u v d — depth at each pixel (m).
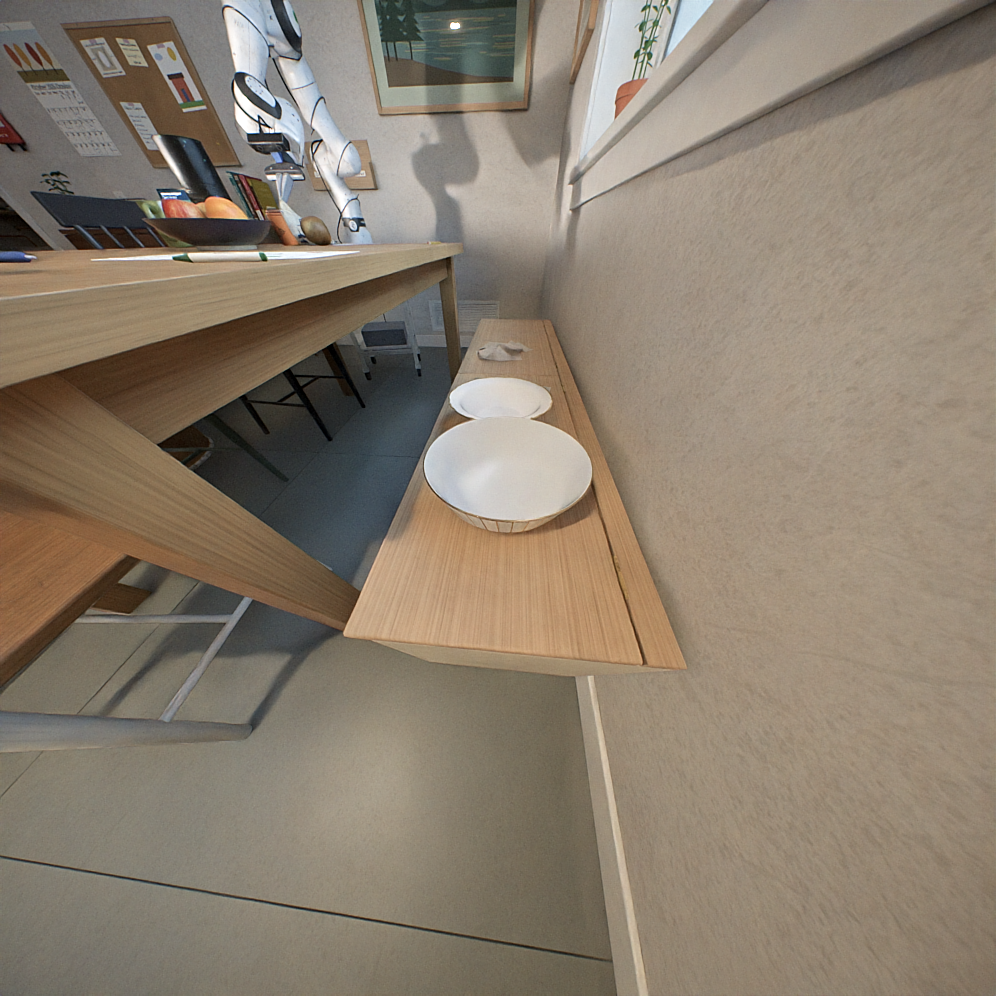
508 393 0.597
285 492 1.019
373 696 0.565
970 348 0.118
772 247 0.213
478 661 0.423
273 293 0.245
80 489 0.163
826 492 0.167
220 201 0.520
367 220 1.746
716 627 0.242
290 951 0.363
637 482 0.399
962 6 0.120
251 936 0.371
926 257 0.133
